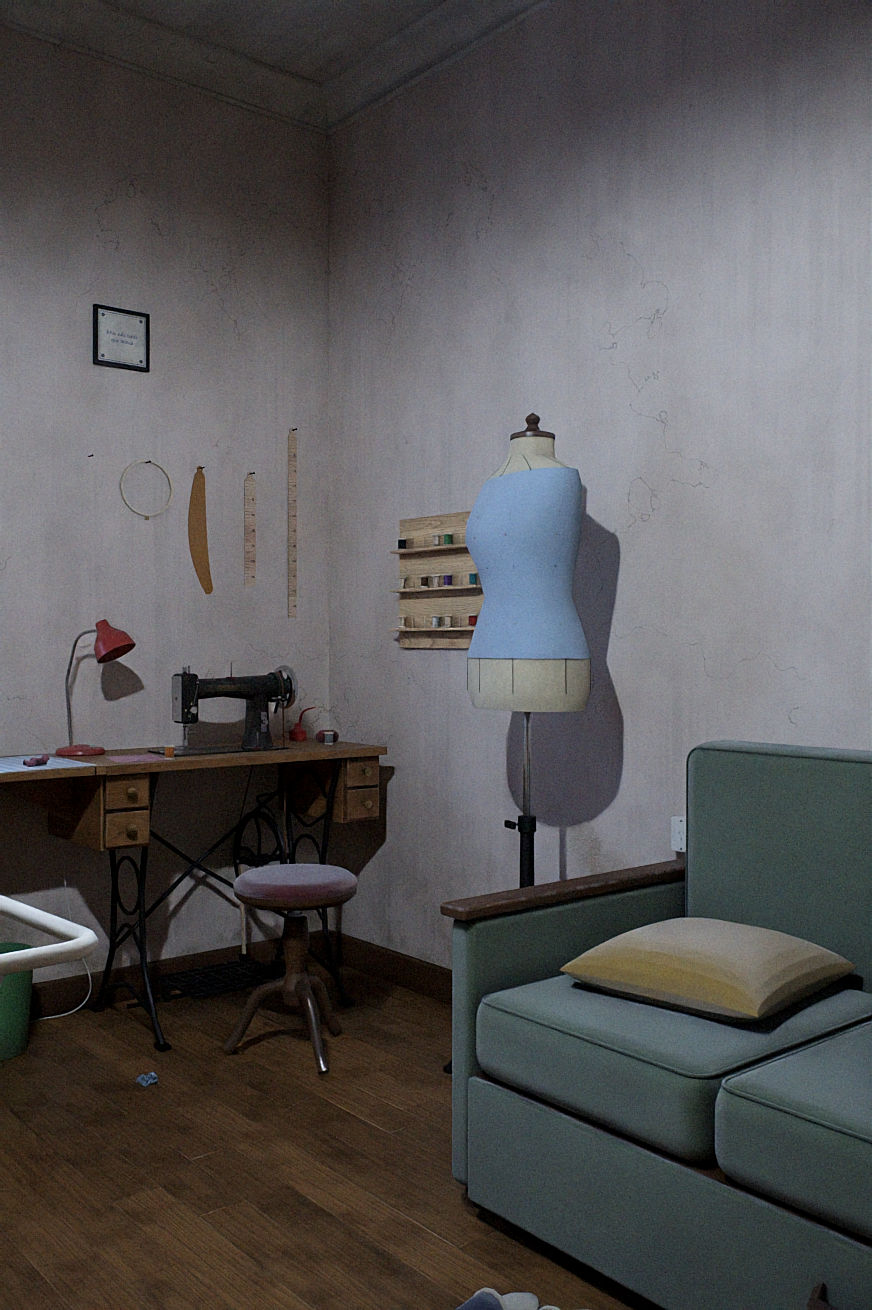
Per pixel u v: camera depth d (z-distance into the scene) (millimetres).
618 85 2925
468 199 3369
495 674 2653
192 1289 1919
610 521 2955
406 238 3595
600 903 2367
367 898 3776
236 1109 2661
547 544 2608
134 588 3487
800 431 2529
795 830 2296
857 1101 1625
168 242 3546
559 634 2614
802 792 2284
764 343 2598
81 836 3077
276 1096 2737
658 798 2841
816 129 2494
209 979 3356
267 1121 2594
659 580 2834
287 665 3835
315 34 3467
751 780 2375
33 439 3287
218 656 3671
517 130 3209
